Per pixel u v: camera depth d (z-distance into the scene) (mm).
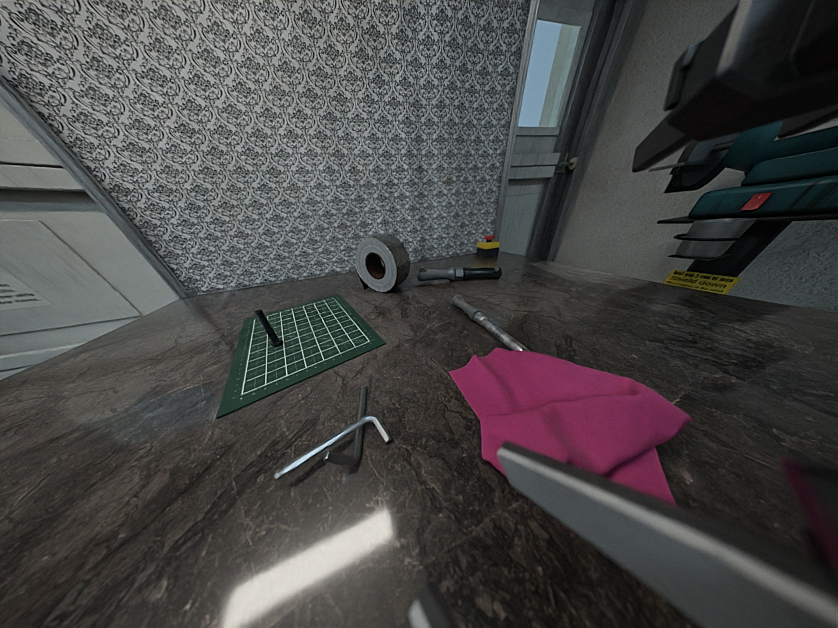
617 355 254
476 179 740
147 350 348
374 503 142
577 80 789
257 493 152
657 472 136
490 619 101
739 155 454
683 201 727
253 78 465
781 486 140
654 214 795
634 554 55
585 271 550
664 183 758
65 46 393
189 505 150
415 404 211
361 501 143
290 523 136
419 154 641
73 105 416
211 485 160
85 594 122
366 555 121
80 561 133
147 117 444
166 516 146
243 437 193
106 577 126
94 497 162
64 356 350
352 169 600
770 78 88
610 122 860
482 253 804
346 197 626
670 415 144
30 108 403
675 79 107
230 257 603
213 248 584
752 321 298
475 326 340
